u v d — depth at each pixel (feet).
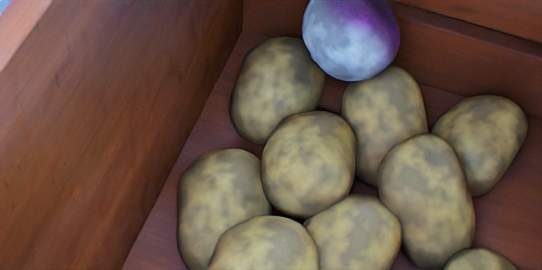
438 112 2.026
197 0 1.681
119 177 1.541
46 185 1.219
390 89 1.830
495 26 1.838
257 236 1.501
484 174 1.752
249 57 1.923
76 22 1.145
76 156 1.299
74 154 1.288
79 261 1.467
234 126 1.889
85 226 1.441
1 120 1.020
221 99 2.018
